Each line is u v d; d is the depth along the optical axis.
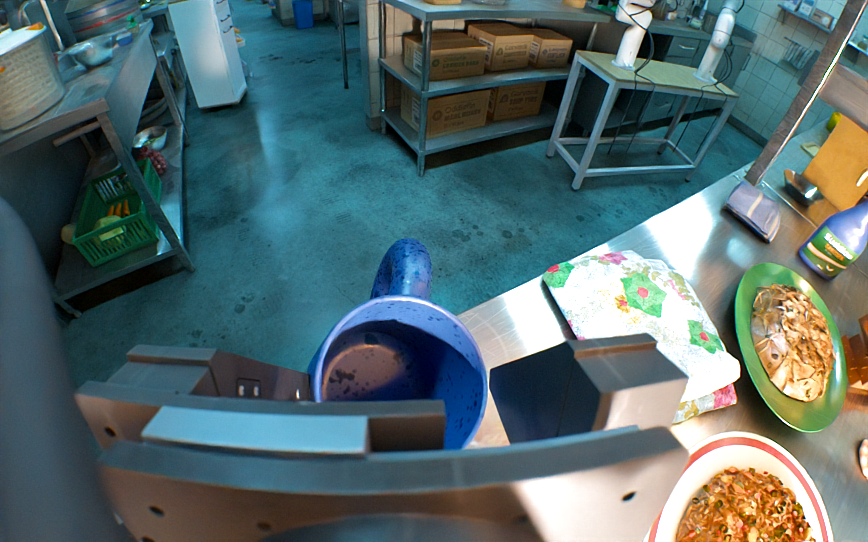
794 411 0.270
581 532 0.052
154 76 2.335
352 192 1.825
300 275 1.462
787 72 2.359
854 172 0.530
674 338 0.308
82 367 1.060
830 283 0.423
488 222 1.748
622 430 0.060
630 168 1.960
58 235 1.248
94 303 1.253
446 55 1.580
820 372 0.277
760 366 0.308
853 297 0.406
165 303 1.304
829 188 0.597
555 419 0.090
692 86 1.574
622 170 1.934
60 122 0.725
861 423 0.267
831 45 0.351
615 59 1.585
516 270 1.563
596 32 1.854
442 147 1.864
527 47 1.803
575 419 0.079
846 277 0.436
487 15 1.369
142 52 1.322
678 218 0.482
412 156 2.070
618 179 2.105
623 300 0.334
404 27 1.819
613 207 1.914
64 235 1.174
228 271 1.442
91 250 1.136
